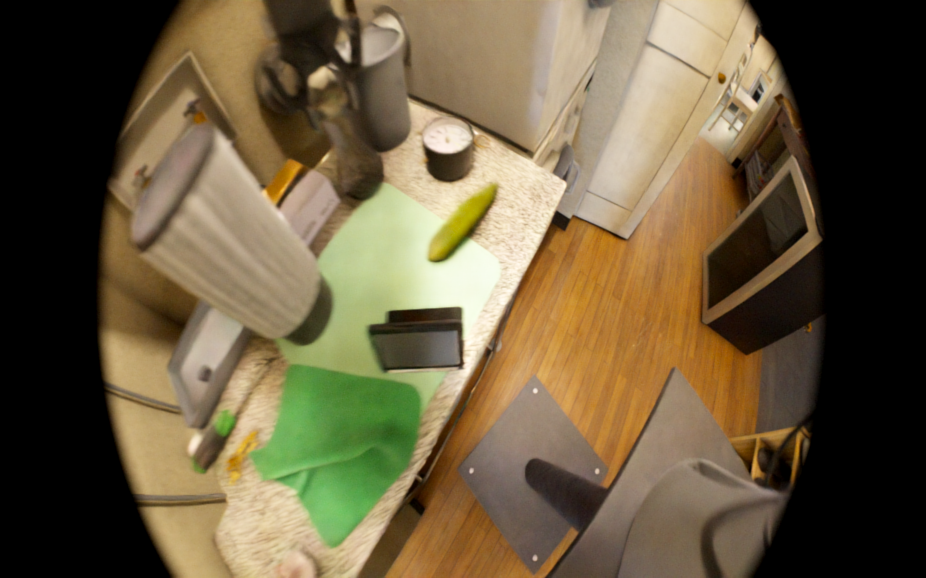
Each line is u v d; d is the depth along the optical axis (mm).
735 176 1640
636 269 1371
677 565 160
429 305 338
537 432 1086
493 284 345
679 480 227
